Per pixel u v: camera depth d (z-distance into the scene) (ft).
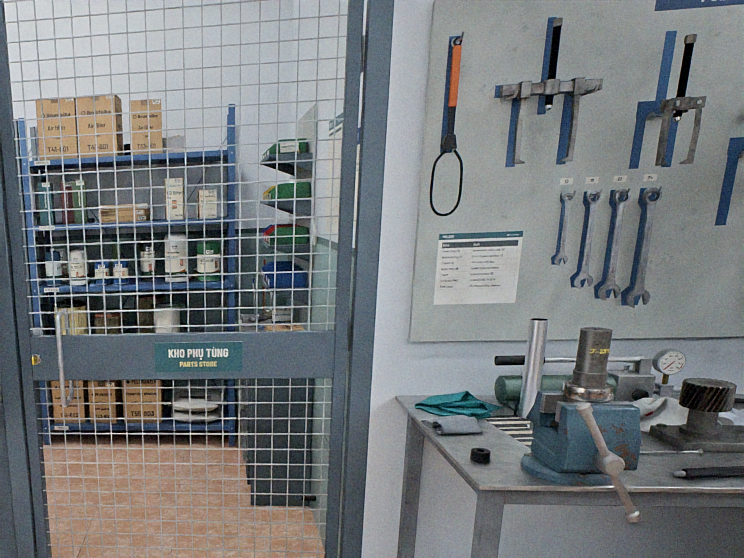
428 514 6.625
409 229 5.927
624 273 5.728
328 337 6.299
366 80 5.653
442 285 5.949
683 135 5.392
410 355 6.225
